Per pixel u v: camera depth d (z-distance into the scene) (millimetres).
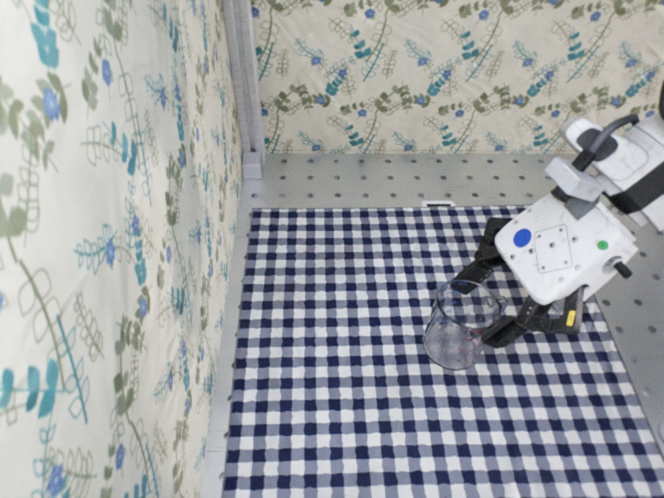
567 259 470
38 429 252
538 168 1020
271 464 629
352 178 986
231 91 852
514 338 510
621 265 453
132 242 384
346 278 823
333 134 999
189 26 565
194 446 576
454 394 696
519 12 829
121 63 364
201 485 610
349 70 897
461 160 1031
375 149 1030
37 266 252
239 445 643
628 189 433
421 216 921
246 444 644
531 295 489
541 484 622
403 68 898
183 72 538
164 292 465
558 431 666
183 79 537
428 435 658
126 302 371
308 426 662
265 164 1007
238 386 696
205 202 642
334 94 933
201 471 610
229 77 832
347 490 611
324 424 664
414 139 1015
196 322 589
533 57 889
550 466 636
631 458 645
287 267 835
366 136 1005
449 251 867
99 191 325
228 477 618
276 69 892
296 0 804
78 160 297
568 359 736
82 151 302
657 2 824
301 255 853
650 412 687
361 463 633
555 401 693
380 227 901
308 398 687
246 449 640
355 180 983
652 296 816
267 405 679
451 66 898
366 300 796
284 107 950
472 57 886
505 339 506
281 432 656
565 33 858
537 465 636
